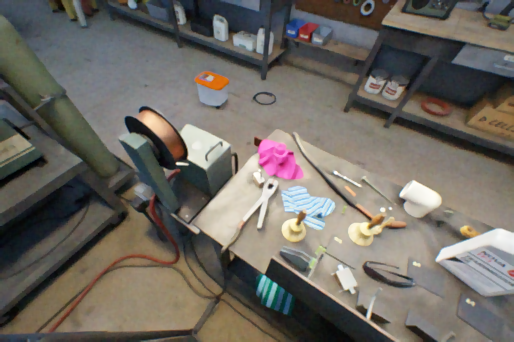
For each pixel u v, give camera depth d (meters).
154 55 3.152
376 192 0.857
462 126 2.072
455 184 1.948
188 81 2.787
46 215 1.458
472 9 1.876
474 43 1.586
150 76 2.831
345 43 2.535
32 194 0.999
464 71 2.151
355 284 0.634
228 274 1.411
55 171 1.068
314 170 0.913
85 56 3.071
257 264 0.687
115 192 1.695
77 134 1.321
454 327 0.607
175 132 0.609
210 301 1.281
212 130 2.270
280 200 0.825
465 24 1.702
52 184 1.048
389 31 1.817
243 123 2.346
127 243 1.563
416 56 2.268
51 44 3.229
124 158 2.021
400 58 2.350
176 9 3.113
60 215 1.460
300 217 0.640
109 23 3.729
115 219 1.574
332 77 2.887
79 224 1.427
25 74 1.018
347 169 0.921
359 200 0.834
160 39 3.452
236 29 3.201
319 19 2.526
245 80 2.835
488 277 0.607
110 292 1.381
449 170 2.040
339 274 0.649
